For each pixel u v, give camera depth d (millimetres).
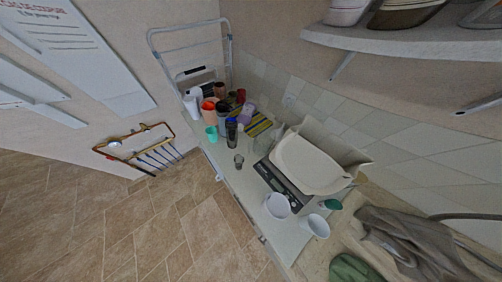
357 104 507
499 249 503
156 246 1187
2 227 1371
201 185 1491
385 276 466
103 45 627
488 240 504
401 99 436
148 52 792
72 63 622
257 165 640
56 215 1386
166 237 1218
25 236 1316
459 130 409
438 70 382
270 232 502
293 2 529
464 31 246
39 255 1234
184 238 1207
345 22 319
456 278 471
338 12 319
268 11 615
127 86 758
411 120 442
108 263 1156
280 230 506
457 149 426
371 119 501
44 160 1743
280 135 743
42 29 555
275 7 585
